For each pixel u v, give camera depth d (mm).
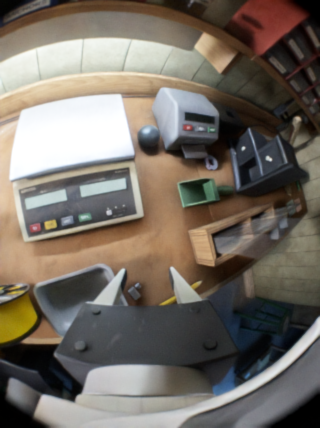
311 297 705
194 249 374
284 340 1717
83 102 274
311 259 772
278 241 533
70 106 262
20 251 240
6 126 261
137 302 308
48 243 271
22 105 271
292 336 1867
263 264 1279
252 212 387
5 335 77
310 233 791
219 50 200
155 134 353
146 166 387
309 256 794
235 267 419
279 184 369
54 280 226
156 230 361
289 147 319
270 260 1196
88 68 304
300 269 870
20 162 206
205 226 367
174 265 357
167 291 337
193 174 432
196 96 365
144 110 428
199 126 355
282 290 1036
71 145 249
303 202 750
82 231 304
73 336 50
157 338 56
